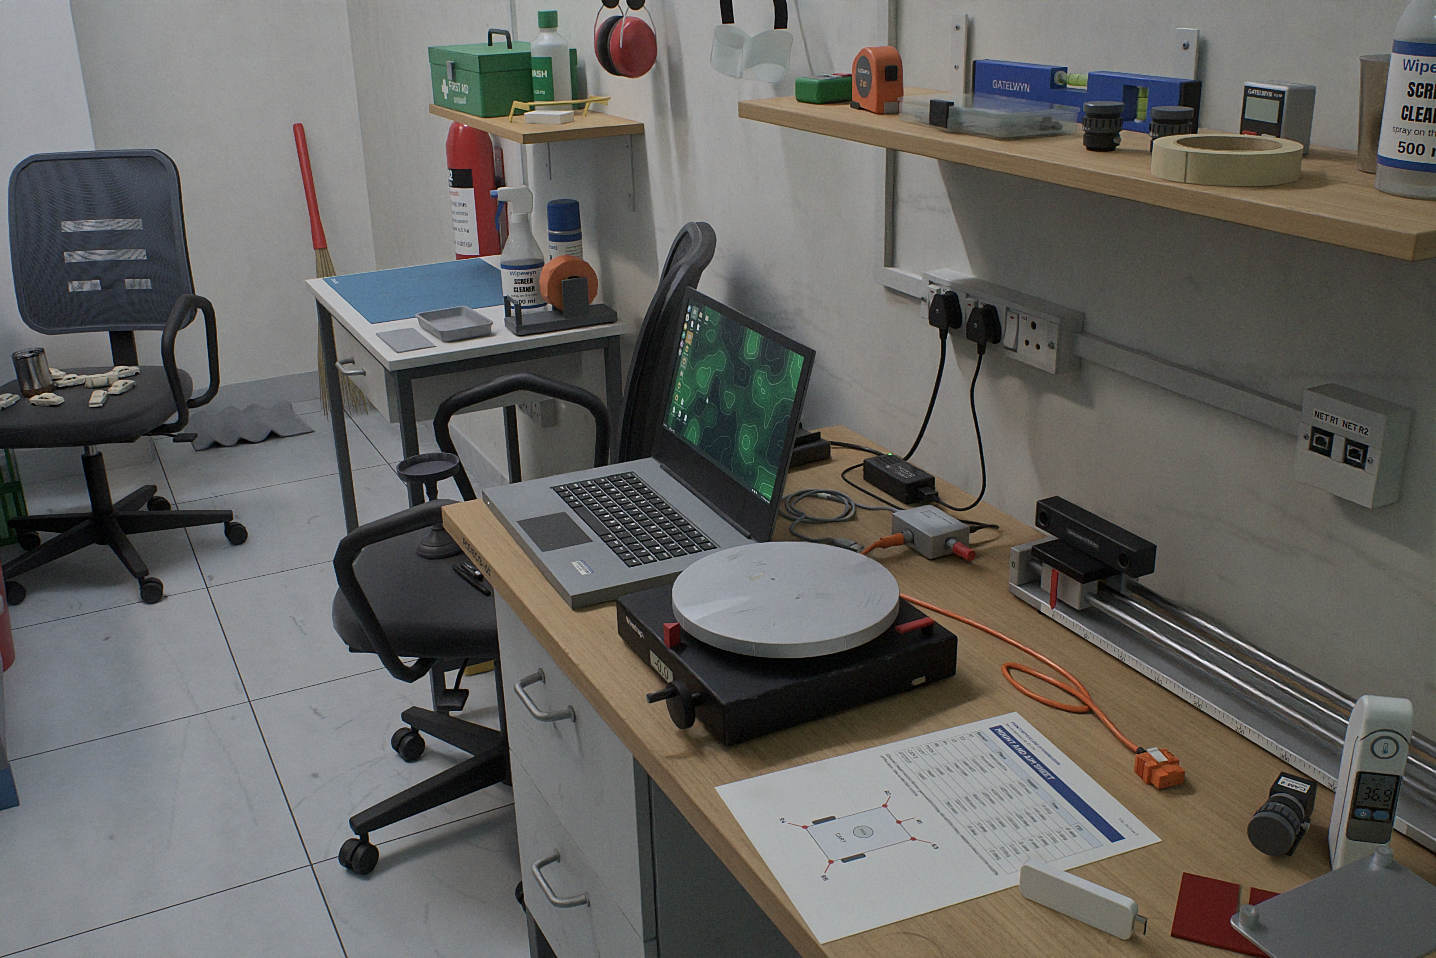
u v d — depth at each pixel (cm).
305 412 447.2
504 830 234.3
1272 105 111.6
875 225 180.9
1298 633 131.0
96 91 400.7
